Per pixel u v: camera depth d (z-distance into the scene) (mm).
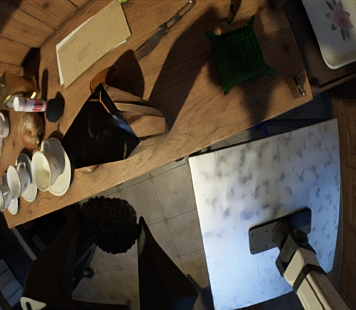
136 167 402
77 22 384
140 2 366
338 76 481
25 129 369
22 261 780
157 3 363
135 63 381
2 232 788
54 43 396
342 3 438
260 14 343
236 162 428
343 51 464
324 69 486
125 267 1429
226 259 455
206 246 456
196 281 1374
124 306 74
